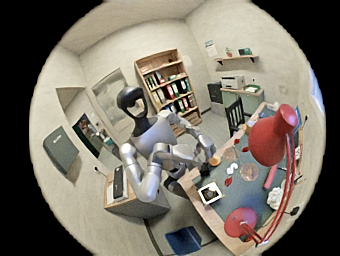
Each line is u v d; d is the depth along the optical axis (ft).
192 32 4.277
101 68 3.297
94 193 1.409
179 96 5.611
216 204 1.007
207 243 1.076
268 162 0.372
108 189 1.915
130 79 4.242
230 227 0.544
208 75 6.854
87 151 2.136
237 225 0.513
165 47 4.465
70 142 1.233
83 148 1.968
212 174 1.494
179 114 6.404
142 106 5.275
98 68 3.170
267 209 0.424
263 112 2.000
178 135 6.918
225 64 4.659
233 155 1.599
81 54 1.644
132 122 5.404
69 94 4.123
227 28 2.095
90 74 3.023
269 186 0.648
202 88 7.185
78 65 1.867
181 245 1.121
